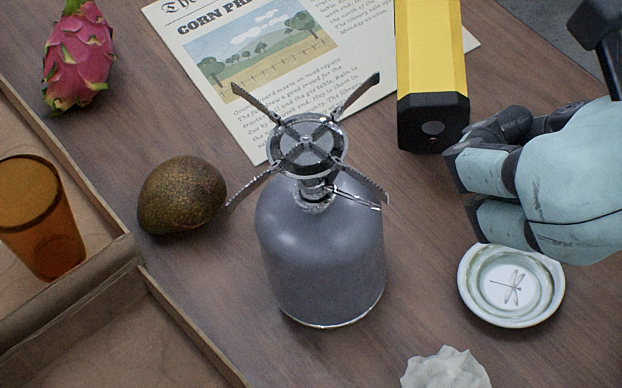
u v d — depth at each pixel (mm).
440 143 826
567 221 413
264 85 1052
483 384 792
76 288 893
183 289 922
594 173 407
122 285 880
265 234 801
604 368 840
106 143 1031
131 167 1010
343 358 867
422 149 834
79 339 893
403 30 837
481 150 482
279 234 791
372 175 976
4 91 1063
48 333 853
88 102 1054
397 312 888
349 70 1053
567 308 875
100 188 998
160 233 940
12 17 1152
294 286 826
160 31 1113
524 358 851
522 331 866
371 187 702
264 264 929
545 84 1022
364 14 1098
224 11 1121
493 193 474
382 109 1023
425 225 937
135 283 892
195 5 1131
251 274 924
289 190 802
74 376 877
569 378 837
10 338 878
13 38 1132
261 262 931
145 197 920
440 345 866
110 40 1040
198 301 913
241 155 1005
